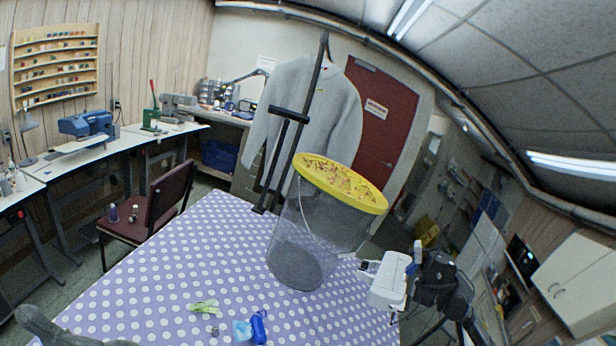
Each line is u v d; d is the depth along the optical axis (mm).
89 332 558
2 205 845
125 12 1005
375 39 839
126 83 1563
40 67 886
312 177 494
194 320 626
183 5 1294
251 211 1053
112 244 1831
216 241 867
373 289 349
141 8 1061
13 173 1021
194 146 2839
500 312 575
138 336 572
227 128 2676
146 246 803
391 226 2963
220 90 1781
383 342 622
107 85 1431
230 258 812
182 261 774
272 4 1257
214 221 956
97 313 600
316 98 800
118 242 1855
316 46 1438
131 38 1261
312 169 567
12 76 746
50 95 1072
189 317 631
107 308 616
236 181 2387
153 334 582
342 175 594
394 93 1257
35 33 646
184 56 1857
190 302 665
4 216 842
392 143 1635
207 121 2752
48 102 1118
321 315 682
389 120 1503
